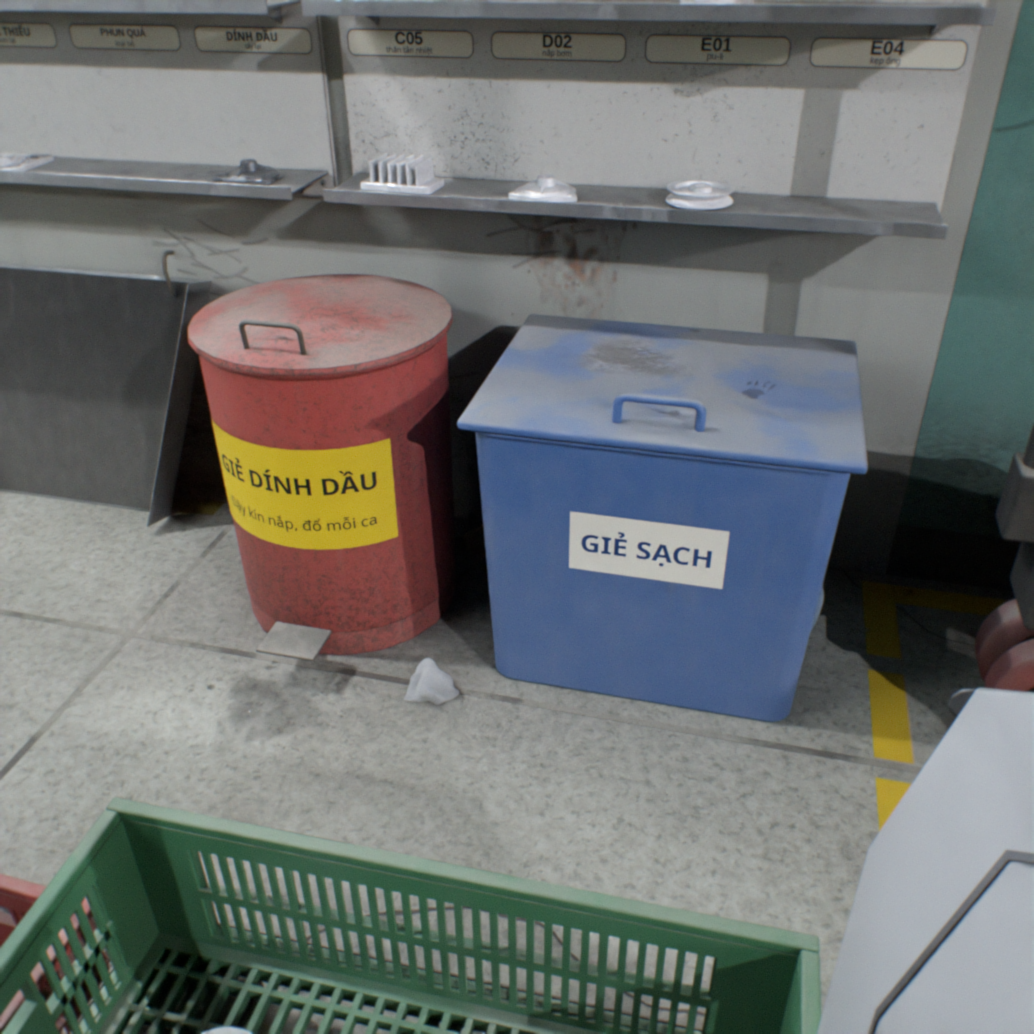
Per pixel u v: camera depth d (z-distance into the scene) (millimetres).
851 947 169
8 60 1553
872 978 148
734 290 1467
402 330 1304
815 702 1394
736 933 750
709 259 1452
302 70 1443
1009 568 1589
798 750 1315
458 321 1609
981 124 1271
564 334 1426
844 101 1285
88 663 1482
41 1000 782
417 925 1098
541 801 1246
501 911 804
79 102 1560
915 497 1567
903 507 1581
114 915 871
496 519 1281
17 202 1703
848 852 1175
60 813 1238
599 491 1215
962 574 1617
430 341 1301
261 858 845
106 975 869
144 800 1255
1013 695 142
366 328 1293
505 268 1540
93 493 1861
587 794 1255
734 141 1345
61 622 1566
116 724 1371
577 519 1246
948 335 1421
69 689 1433
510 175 1447
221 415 1333
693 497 1186
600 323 1461
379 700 1407
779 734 1341
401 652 1496
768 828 1207
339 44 1424
